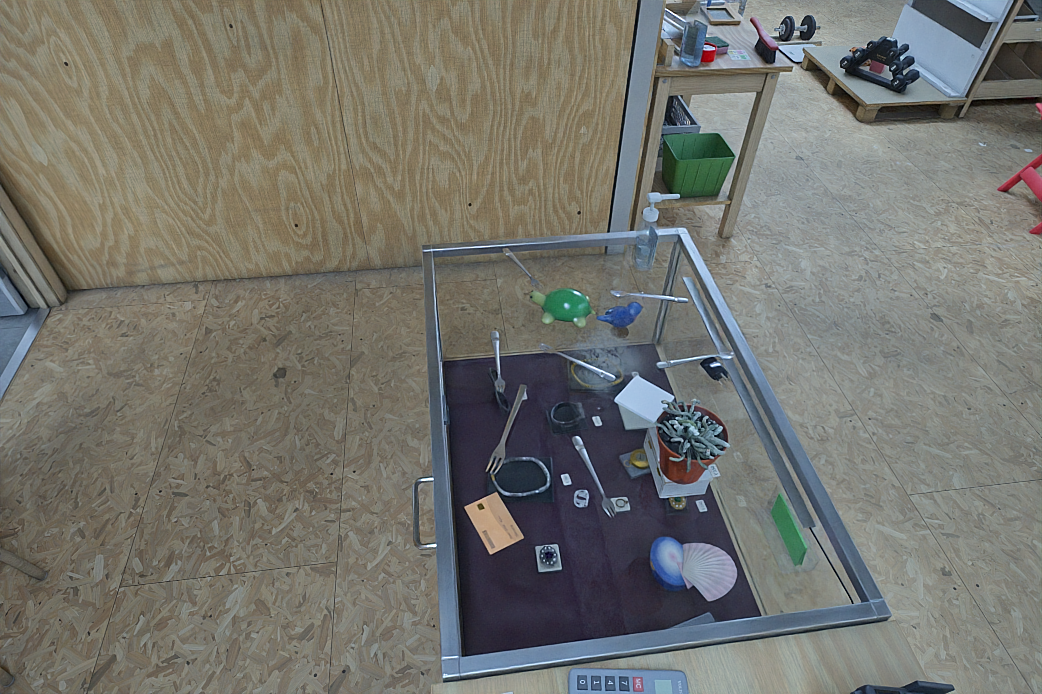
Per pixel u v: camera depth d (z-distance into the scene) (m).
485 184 2.595
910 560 1.914
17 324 2.535
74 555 1.872
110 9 1.991
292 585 1.823
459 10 2.129
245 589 1.812
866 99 3.831
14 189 2.346
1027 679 1.687
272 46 2.128
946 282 2.836
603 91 2.390
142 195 2.429
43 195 2.376
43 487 2.027
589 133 2.501
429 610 1.781
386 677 1.659
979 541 1.962
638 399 1.110
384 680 1.653
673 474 0.984
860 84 3.979
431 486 2.058
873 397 2.359
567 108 2.418
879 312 2.688
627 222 2.822
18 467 2.077
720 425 0.976
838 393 2.369
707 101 4.055
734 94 4.134
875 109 3.841
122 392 2.304
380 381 2.365
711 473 1.227
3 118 2.170
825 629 0.870
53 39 2.027
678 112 3.308
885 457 2.173
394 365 2.422
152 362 2.408
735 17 2.764
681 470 0.964
